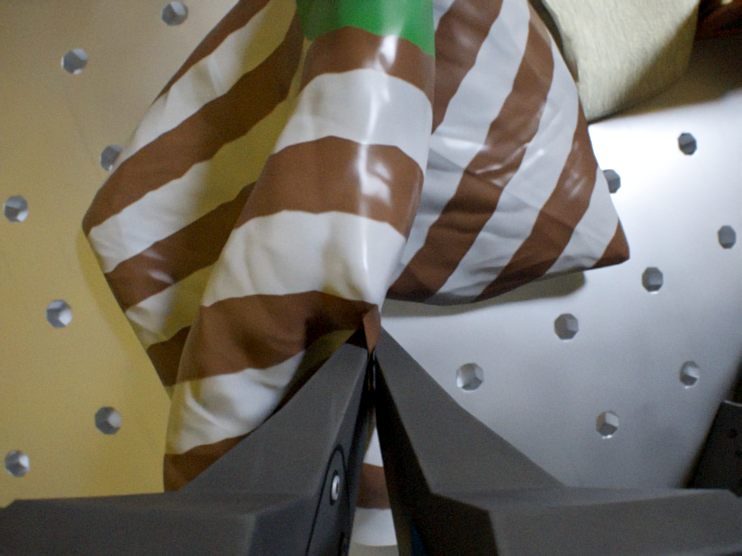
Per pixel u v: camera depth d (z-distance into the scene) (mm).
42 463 211
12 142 212
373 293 97
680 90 242
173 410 124
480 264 203
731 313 242
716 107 243
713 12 209
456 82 176
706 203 241
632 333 236
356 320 104
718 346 241
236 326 110
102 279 215
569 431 232
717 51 244
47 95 214
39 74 214
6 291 211
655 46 214
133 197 194
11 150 212
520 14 181
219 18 222
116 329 215
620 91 223
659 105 240
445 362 228
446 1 169
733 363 241
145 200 194
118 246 196
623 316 236
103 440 214
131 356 216
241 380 114
